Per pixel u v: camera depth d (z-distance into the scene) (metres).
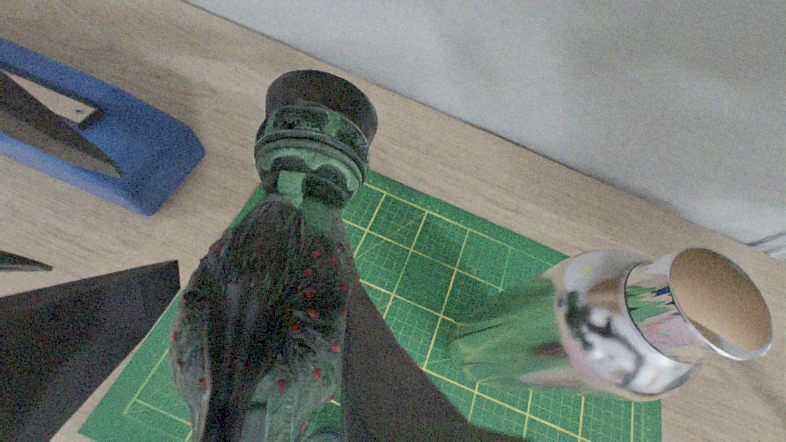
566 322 0.139
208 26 0.413
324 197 0.127
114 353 0.077
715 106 0.316
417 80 0.419
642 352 0.122
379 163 0.369
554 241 0.367
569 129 0.397
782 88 0.284
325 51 0.434
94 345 0.072
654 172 0.404
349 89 0.139
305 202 0.118
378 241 0.325
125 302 0.078
